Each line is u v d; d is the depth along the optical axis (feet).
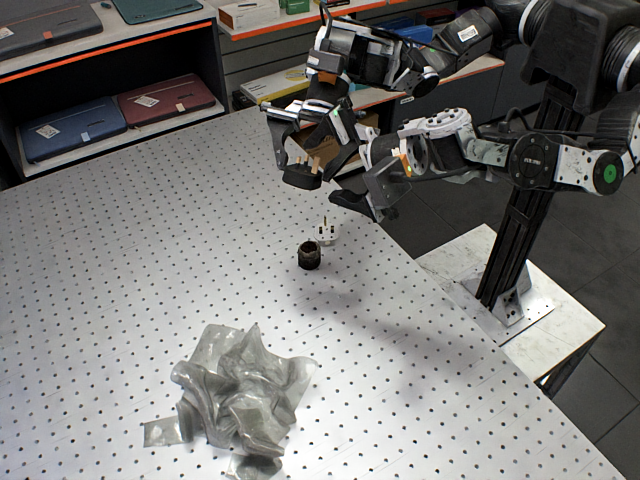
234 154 3.831
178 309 2.791
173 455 2.203
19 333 2.673
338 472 2.147
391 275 2.950
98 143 5.353
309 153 6.918
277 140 2.258
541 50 2.529
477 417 2.314
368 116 7.160
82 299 2.845
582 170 1.896
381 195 1.747
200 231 3.234
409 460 2.178
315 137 2.074
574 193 7.467
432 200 7.371
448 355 2.559
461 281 4.194
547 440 2.219
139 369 2.519
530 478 2.099
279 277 2.951
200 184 3.578
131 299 2.843
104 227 3.275
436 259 4.461
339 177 7.661
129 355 2.578
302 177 2.209
